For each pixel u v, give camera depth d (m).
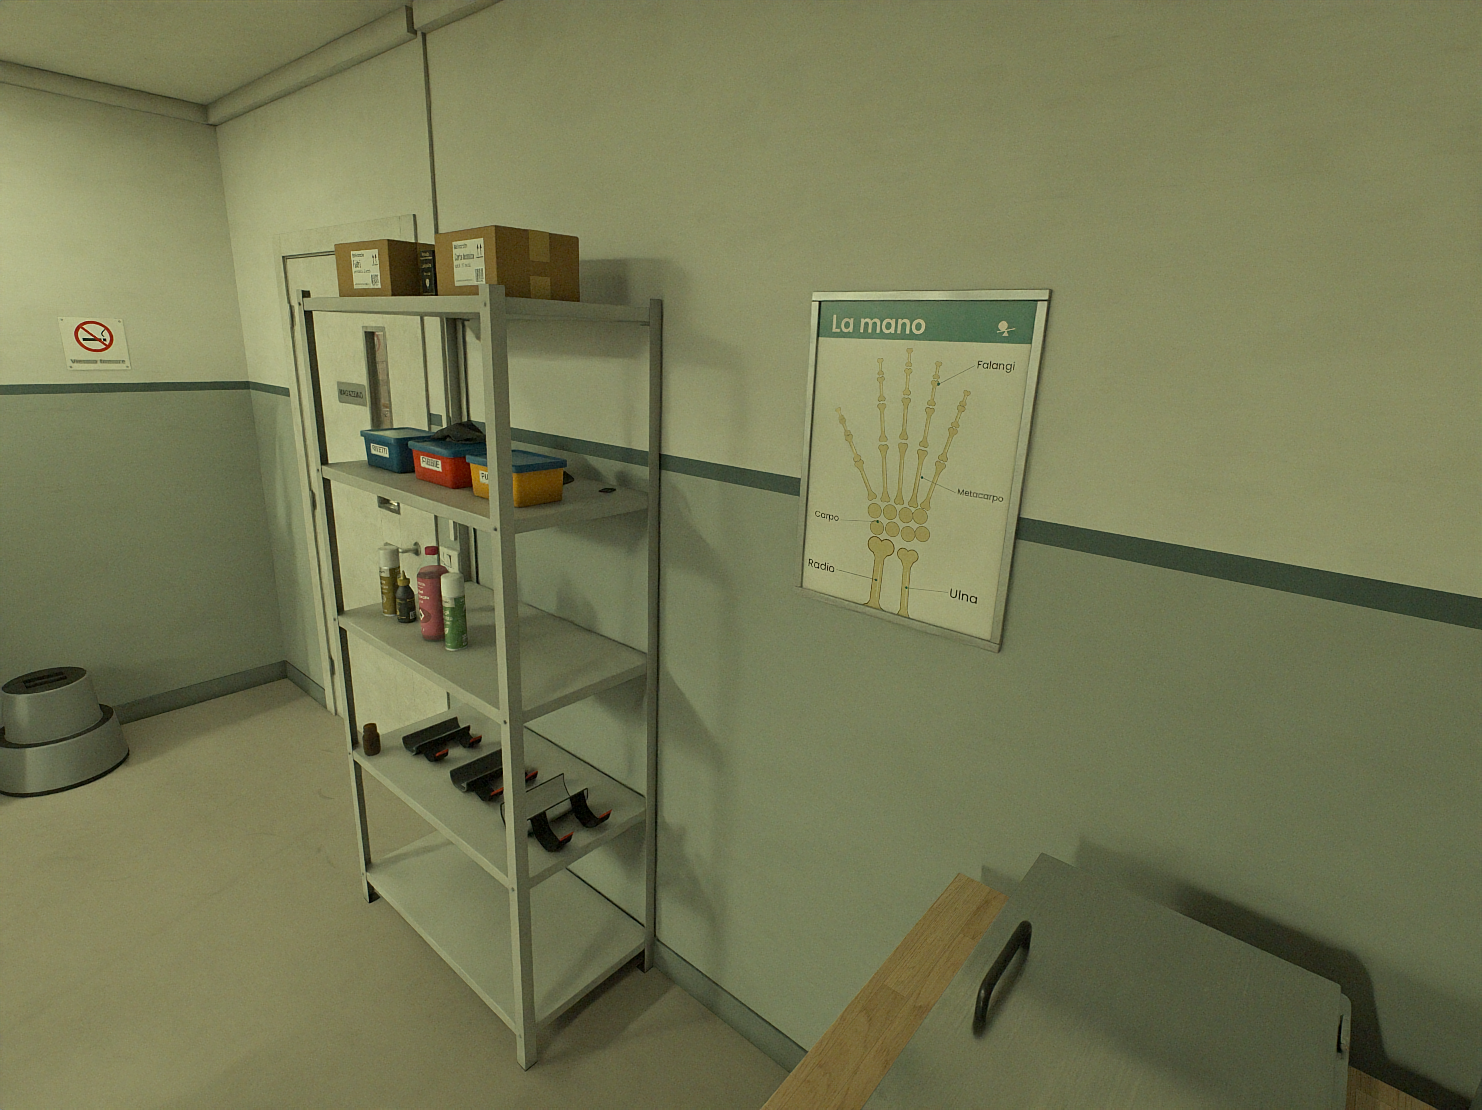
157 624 3.476
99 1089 1.819
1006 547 1.303
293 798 2.959
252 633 3.795
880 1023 1.048
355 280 1.928
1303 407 1.014
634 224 1.755
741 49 1.483
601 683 1.834
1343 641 1.031
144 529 3.366
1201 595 1.133
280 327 3.207
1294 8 0.948
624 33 1.671
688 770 1.983
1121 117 1.090
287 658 3.925
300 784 3.050
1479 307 0.890
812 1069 0.978
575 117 1.819
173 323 3.297
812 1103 0.934
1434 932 1.024
